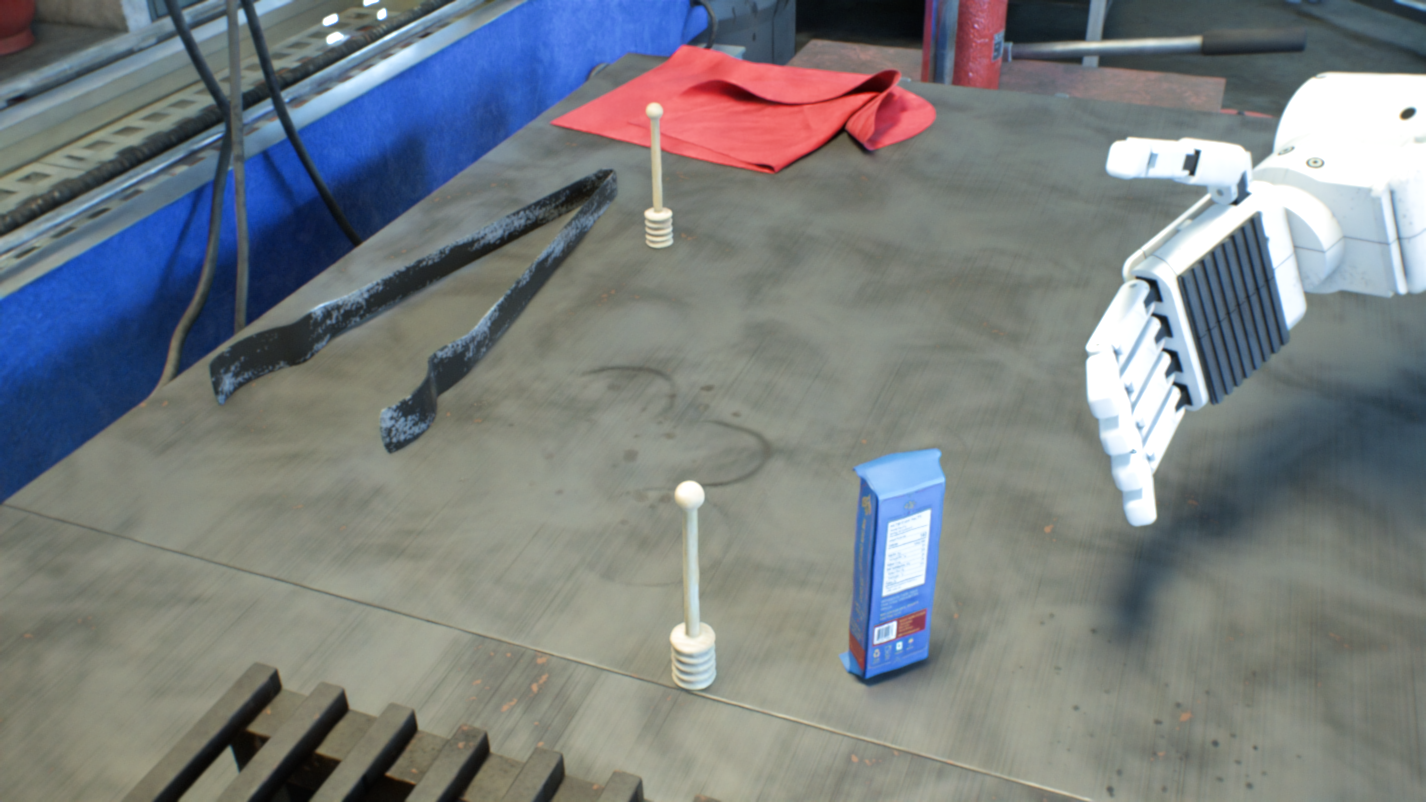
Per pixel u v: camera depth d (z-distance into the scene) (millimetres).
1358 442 758
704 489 735
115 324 1029
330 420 805
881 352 857
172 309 1084
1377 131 630
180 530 716
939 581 664
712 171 1119
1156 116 1202
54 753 582
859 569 580
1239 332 611
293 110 1229
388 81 1306
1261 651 617
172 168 1072
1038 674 608
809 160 1135
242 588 673
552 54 1611
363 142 1285
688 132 1191
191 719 597
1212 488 724
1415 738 570
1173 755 565
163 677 620
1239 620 635
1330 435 765
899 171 1109
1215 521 700
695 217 1041
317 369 857
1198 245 594
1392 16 4059
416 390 774
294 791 543
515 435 786
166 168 1062
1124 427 546
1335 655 613
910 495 550
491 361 860
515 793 480
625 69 1352
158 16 4124
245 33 1485
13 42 3849
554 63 1620
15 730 594
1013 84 1811
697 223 1032
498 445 777
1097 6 3420
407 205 1376
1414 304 894
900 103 1199
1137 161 513
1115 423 549
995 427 780
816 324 891
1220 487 725
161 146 1094
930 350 858
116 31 4022
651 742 578
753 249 990
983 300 914
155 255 1055
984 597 653
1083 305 904
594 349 870
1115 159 515
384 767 503
